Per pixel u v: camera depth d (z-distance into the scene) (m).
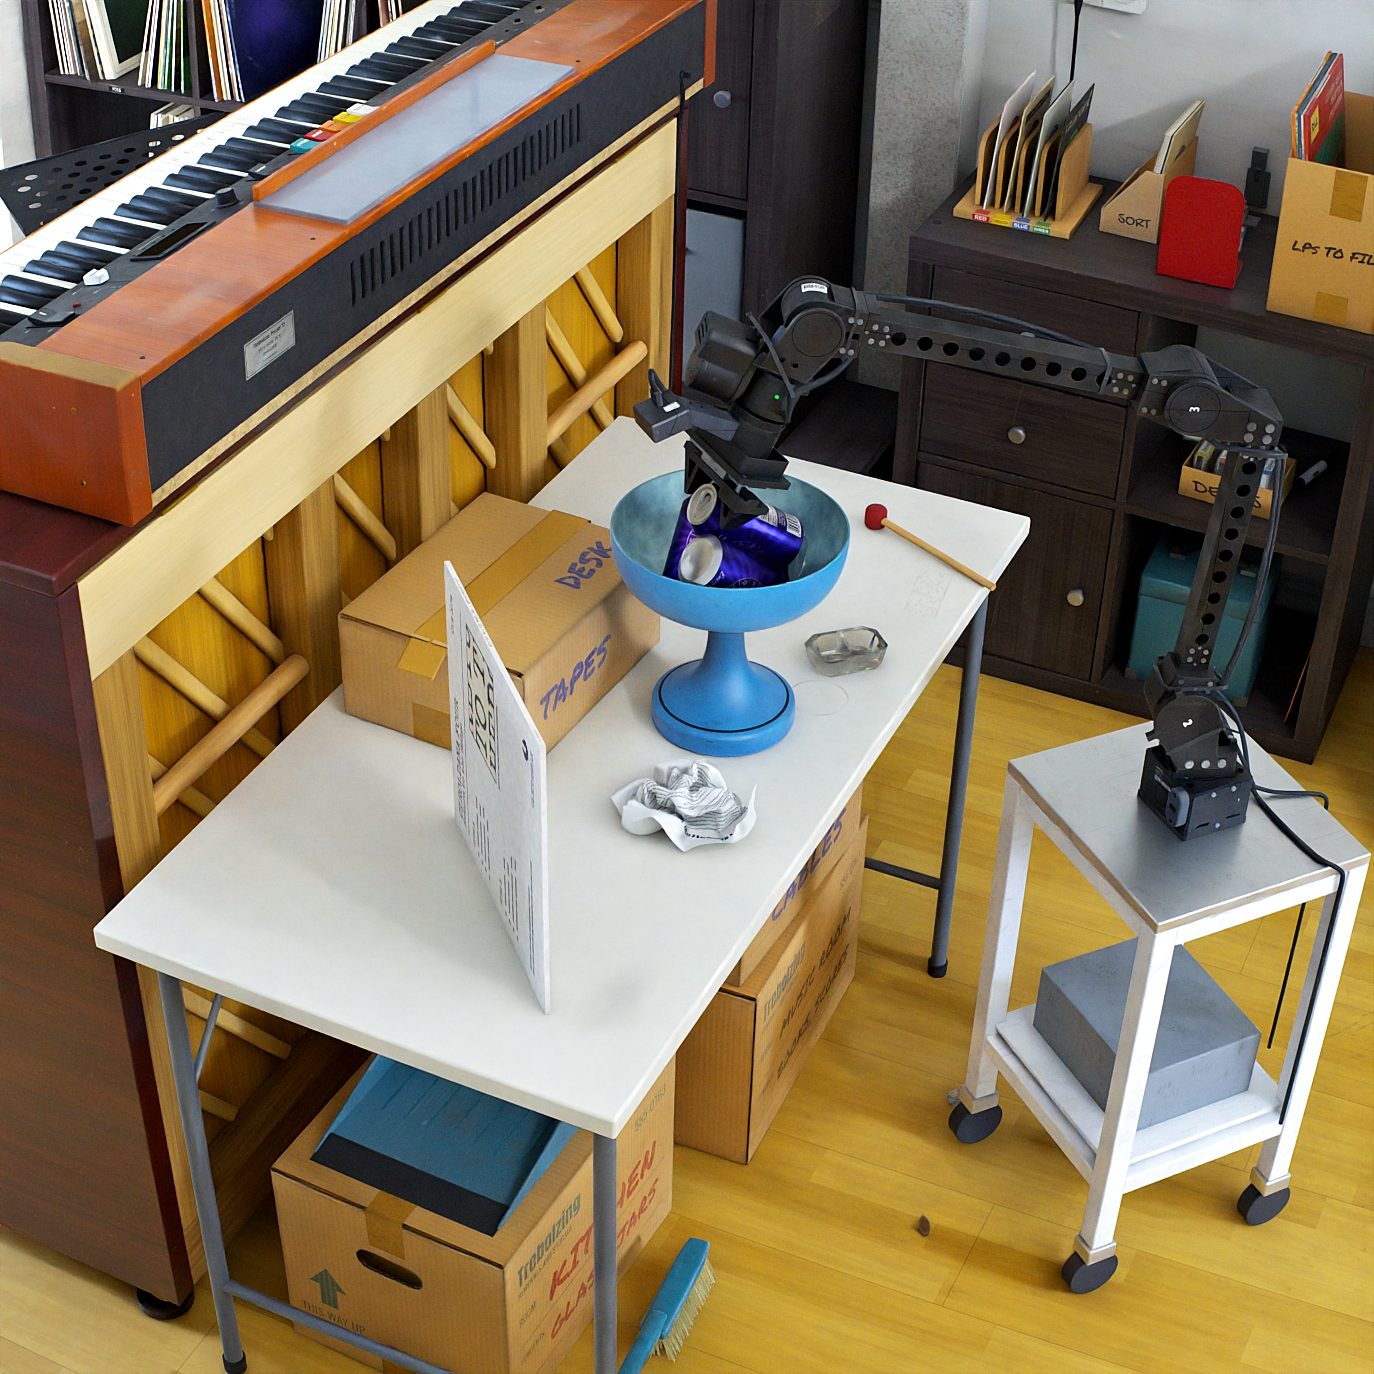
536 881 2.157
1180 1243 2.971
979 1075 3.033
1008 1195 3.040
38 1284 2.861
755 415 2.378
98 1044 2.542
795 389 2.308
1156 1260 2.947
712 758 2.567
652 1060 2.186
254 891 2.367
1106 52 3.749
